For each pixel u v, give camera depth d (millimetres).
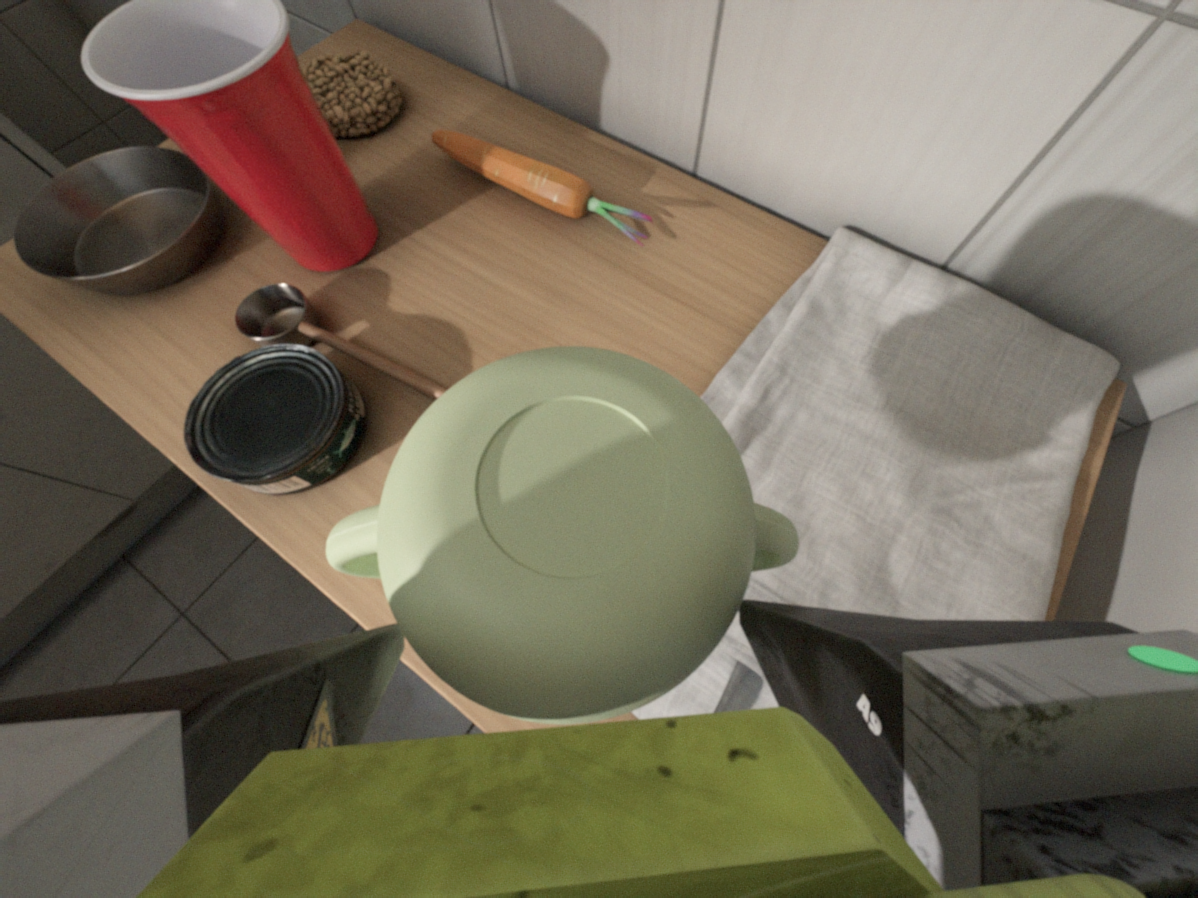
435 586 82
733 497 95
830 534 262
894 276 325
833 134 307
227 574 1073
